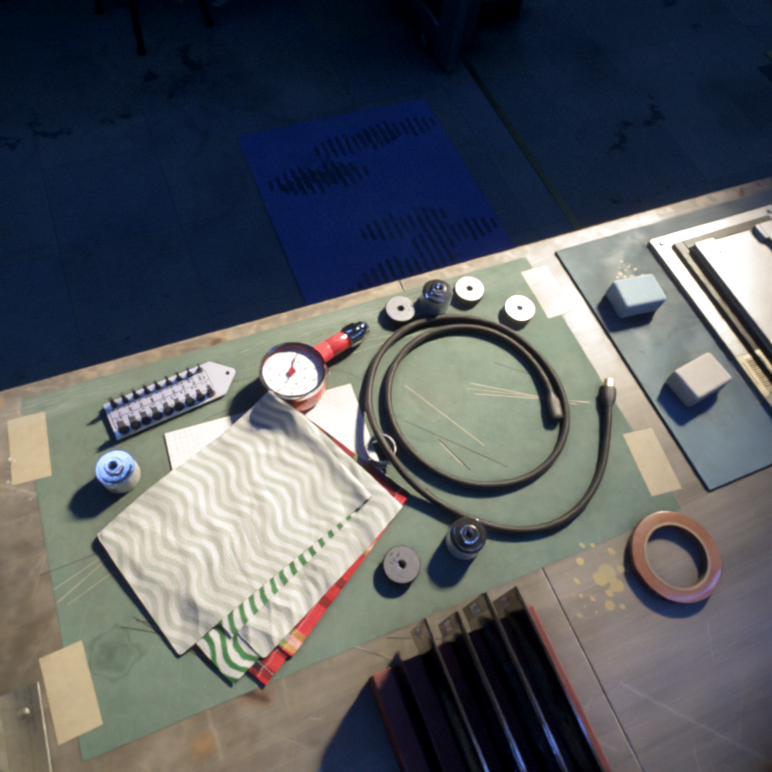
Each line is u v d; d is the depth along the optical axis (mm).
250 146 1826
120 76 1923
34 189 1694
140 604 511
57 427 574
